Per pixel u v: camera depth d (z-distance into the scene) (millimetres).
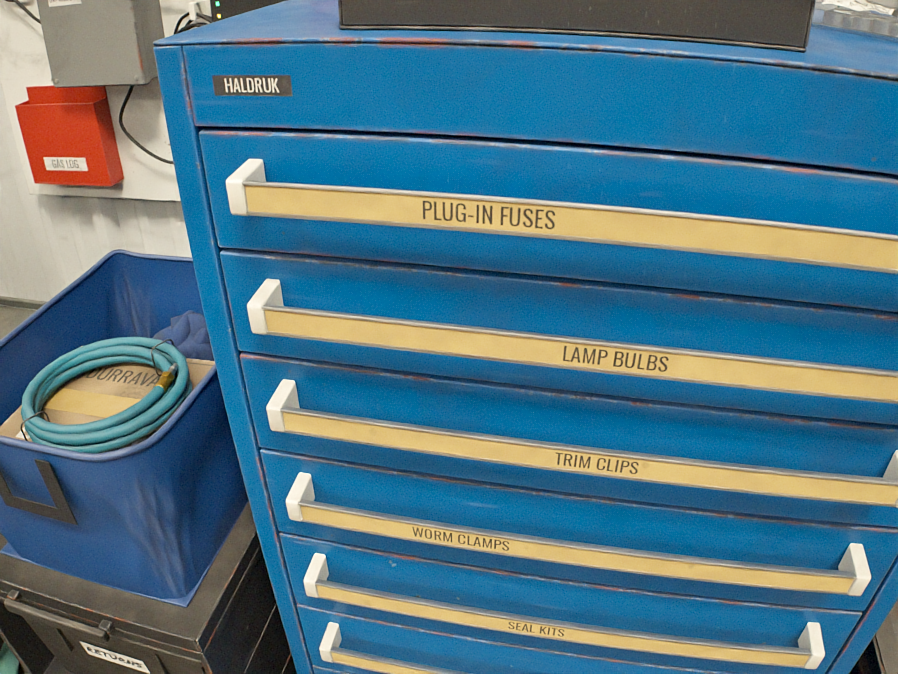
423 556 783
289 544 825
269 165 559
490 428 659
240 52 512
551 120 494
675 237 480
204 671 922
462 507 726
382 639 898
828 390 518
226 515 965
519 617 751
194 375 1002
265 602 1016
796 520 649
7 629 988
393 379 652
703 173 491
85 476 745
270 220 587
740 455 617
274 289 608
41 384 921
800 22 460
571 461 608
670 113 473
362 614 875
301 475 745
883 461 589
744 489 586
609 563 670
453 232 558
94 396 955
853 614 703
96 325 1139
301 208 529
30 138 1376
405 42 485
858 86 434
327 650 868
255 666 991
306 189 519
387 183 547
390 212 515
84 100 1354
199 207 593
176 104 545
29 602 867
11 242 1632
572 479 673
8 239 1666
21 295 1762
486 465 686
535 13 491
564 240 542
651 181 502
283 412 649
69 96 1355
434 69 491
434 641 875
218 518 940
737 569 641
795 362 511
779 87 447
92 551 854
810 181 476
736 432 605
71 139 1357
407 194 504
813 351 547
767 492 583
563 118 492
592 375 604
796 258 468
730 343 559
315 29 532
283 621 926
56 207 1577
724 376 531
